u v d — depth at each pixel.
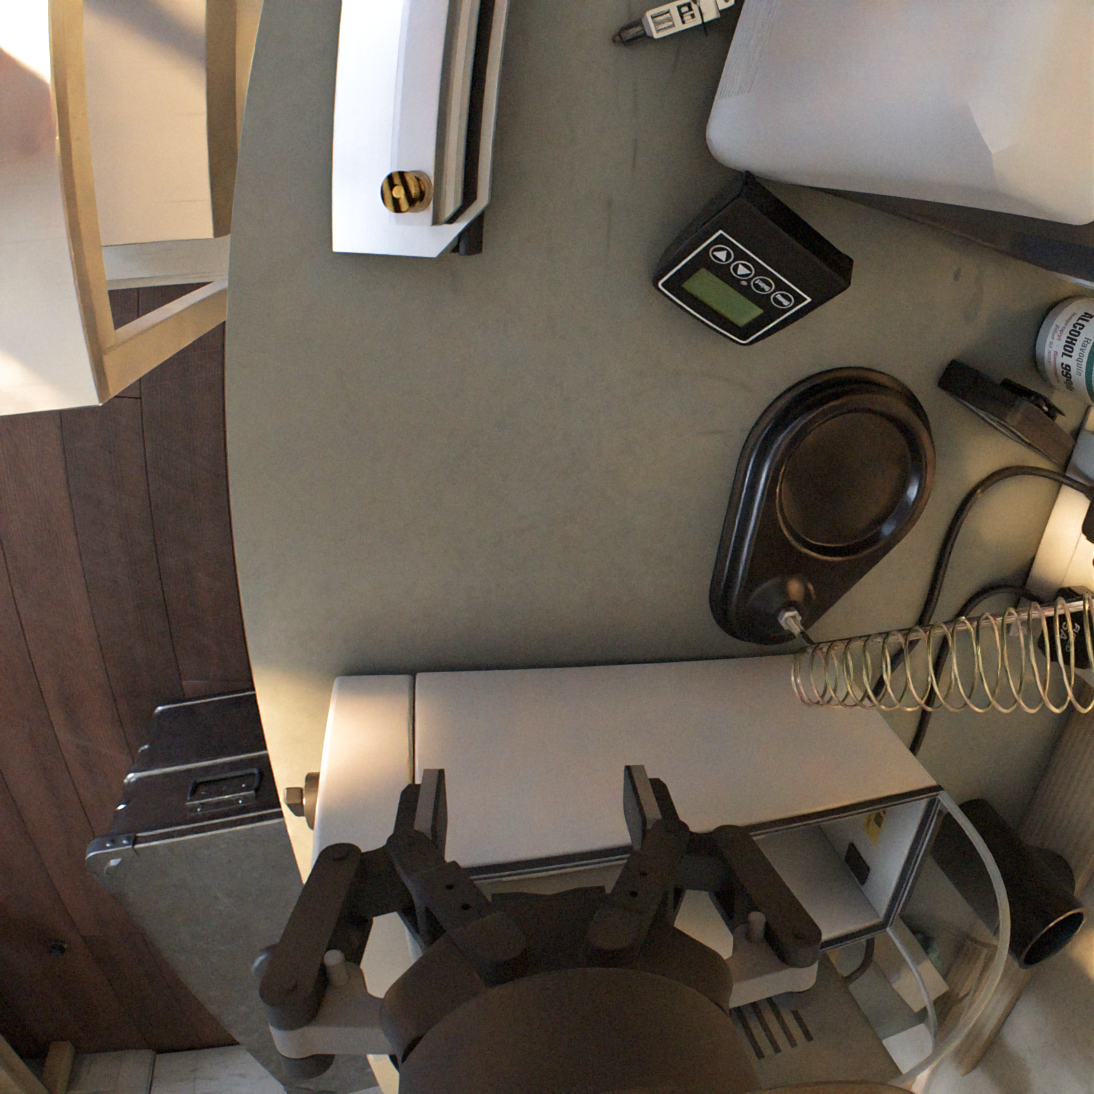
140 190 0.432
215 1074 0.966
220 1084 0.955
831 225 0.331
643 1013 0.109
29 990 0.716
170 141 0.434
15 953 0.691
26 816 0.681
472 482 0.281
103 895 0.799
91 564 0.686
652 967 0.146
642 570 0.350
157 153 0.430
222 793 0.716
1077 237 0.190
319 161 0.194
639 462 0.326
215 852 0.670
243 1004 0.750
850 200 0.304
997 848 0.574
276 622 0.244
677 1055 0.104
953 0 0.128
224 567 0.827
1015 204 0.149
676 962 0.150
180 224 0.469
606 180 0.263
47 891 0.723
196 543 0.788
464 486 0.279
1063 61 0.121
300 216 0.198
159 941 0.639
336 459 0.240
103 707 0.745
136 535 0.722
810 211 0.322
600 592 0.340
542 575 0.318
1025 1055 0.697
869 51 0.153
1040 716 0.626
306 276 0.207
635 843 0.214
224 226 0.517
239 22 0.477
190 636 0.818
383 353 0.237
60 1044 0.765
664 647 0.376
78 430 0.626
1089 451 0.482
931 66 0.132
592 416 0.303
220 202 0.502
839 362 0.367
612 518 0.329
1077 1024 0.644
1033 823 0.683
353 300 0.222
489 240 0.246
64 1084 0.722
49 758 0.695
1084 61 0.123
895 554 0.446
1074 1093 0.637
